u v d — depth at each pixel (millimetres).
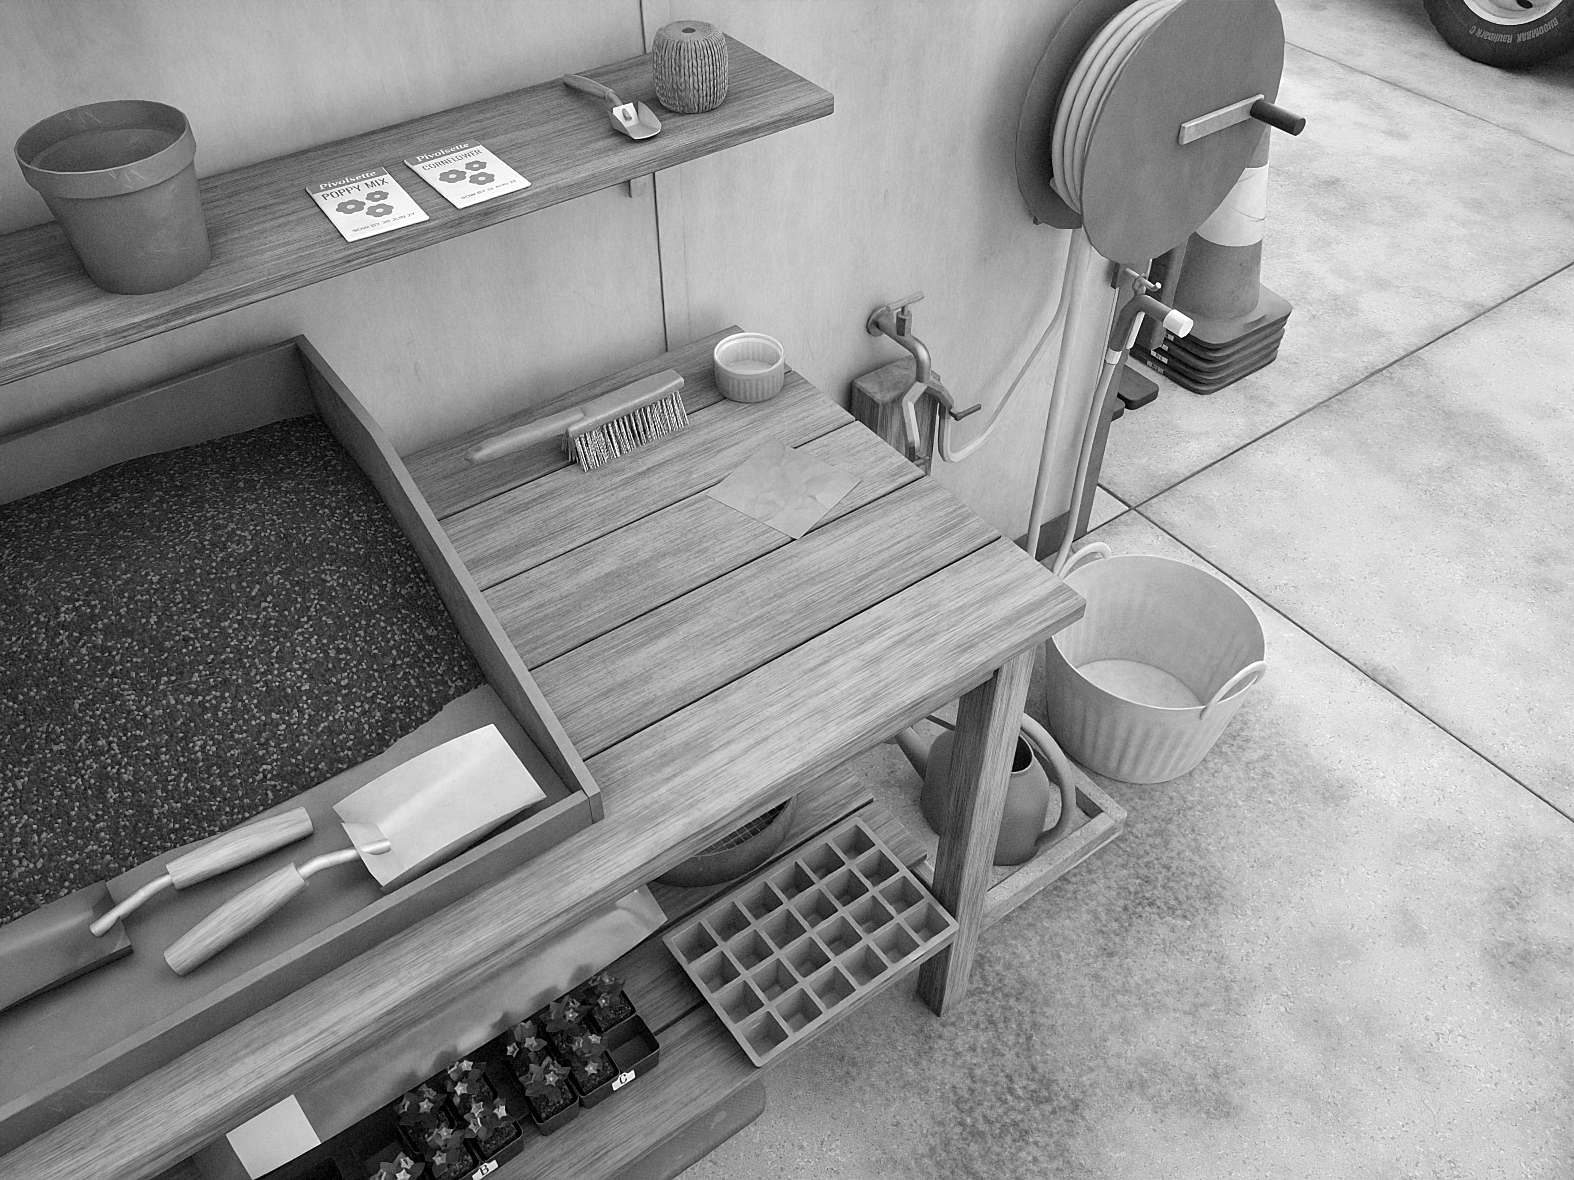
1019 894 2040
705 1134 1785
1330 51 4485
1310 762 2278
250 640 1189
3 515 1239
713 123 1295
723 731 1225
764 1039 1648
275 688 1185
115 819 1121
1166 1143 1803
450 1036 1555
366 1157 1535
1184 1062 1886
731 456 1522
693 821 1152
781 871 1773
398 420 1520
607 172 1232
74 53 1107
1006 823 2032
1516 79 4317
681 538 1419
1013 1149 1797
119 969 1043
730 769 1193
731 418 1574
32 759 1119
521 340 1560
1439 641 2485
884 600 1360
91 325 1036
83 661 1144
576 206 1497
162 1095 975
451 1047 1557
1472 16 4356
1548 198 3734
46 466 1256
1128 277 2215
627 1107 1587
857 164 1722
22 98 1103
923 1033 1919
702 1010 1678
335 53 1236
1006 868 2109
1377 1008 1946
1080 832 2101
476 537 1421
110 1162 940
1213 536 2701
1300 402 3034
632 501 1464
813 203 1715
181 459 1308
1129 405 3004
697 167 1568
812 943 1703
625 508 1455
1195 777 2255
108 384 1290
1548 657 2455
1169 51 1655
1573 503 2773
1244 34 1727
